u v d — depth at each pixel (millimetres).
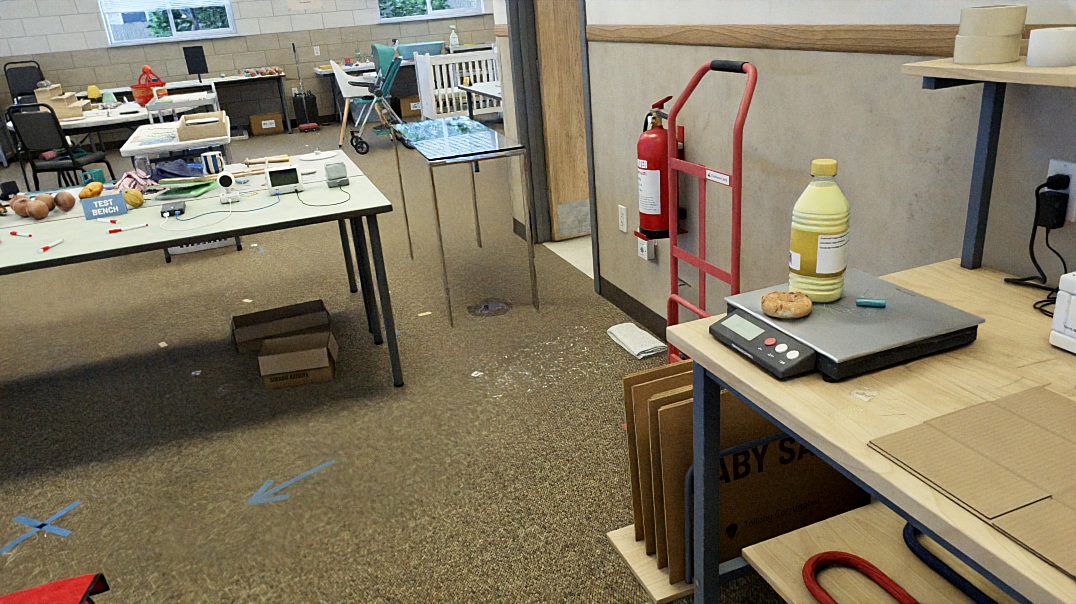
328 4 10273
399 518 2249
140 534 2273
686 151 2778
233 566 2107
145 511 2380
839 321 1351
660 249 3118
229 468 2573
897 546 1691
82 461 2689
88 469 2637
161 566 2130
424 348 3359
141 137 4978
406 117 10601
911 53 1766
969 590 1530
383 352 3353
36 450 2787
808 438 1145
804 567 1624
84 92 9381
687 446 1799
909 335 1279
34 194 3409
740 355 1367
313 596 1974
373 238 2804
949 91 1697
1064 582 814
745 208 2508
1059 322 1282
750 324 1392
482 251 4607
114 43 9630
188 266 4787
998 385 1202
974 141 1664
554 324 3495
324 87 10586
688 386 1838
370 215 2772
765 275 2480
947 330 1289
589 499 2264
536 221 4606
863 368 1252
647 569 1943
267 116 10062
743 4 2306
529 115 4380
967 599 1535
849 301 1430
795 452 1924
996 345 1327
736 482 1879
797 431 1167
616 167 3345
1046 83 1248
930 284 1605
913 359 1303
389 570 2043
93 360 3518
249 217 2706
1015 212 1607
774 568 1657
